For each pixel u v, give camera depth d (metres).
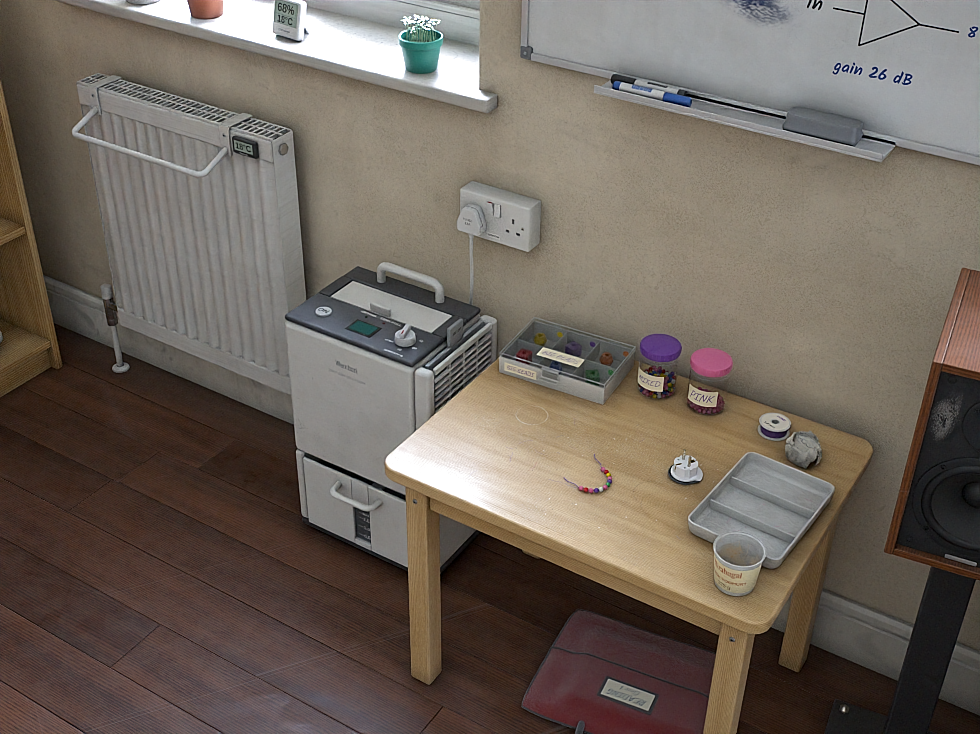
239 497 2.656
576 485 1.918
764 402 2.143
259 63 2.408
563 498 1.898
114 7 2.498
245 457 2.769
